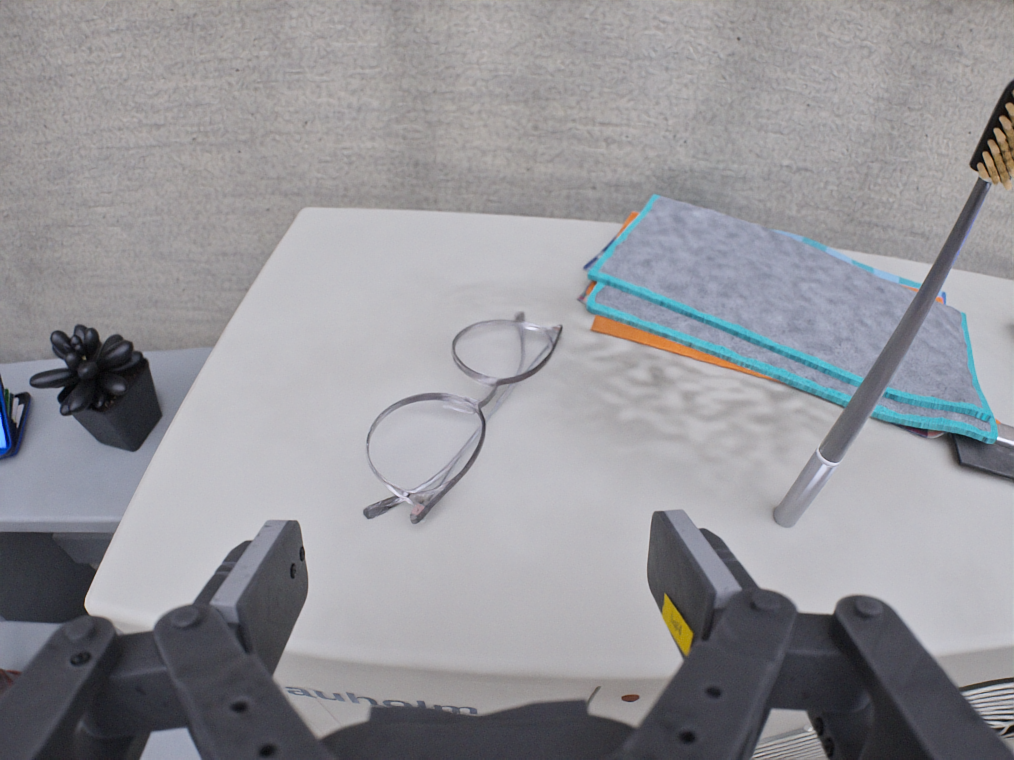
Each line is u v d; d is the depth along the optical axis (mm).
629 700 214
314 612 198
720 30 351
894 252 463
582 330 320
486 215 410
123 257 506
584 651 193
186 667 76
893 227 445
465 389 283
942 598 204
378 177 447
